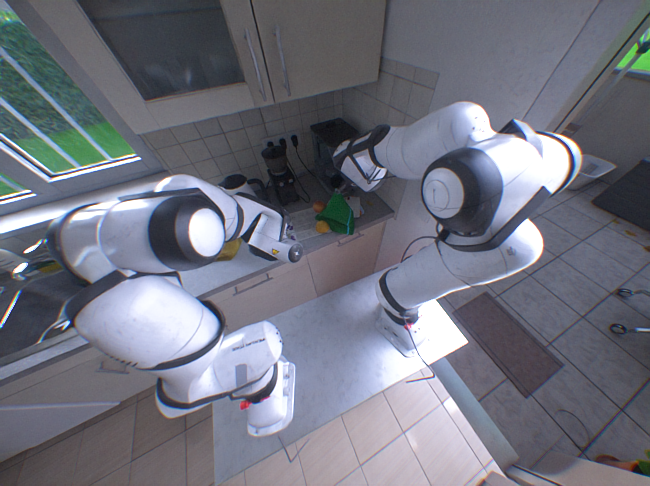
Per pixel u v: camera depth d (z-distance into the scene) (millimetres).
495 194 230
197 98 607
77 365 870
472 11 482
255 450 590
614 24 328
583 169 2544
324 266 1246
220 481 556
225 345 422
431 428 1204
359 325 792
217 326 358
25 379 789
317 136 1019
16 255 887
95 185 1008
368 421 1238
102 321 224
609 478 832
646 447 1115
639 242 1930
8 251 867
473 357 1418
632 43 462
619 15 321
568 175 266
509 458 1110
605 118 2310
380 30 698
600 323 1512
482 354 1426
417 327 694
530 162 235
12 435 988
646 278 1710
